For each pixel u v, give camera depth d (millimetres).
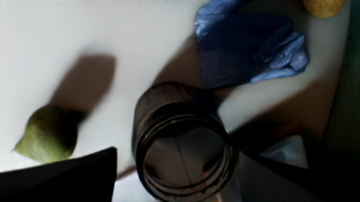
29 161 287
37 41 257
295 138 268
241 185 103
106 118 287
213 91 295
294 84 306
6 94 265
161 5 266
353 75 290
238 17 267
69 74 270
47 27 255
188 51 281
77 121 283
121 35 268
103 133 290
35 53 259
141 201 303
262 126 314
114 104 284
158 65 280
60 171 64
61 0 250
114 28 265
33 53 259
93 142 291
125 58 274
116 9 261
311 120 323
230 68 280
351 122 285
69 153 244
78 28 260
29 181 52
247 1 272
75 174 67
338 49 304
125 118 289
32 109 273
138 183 296
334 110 322
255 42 276
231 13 267
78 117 282
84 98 278
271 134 294
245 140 315
